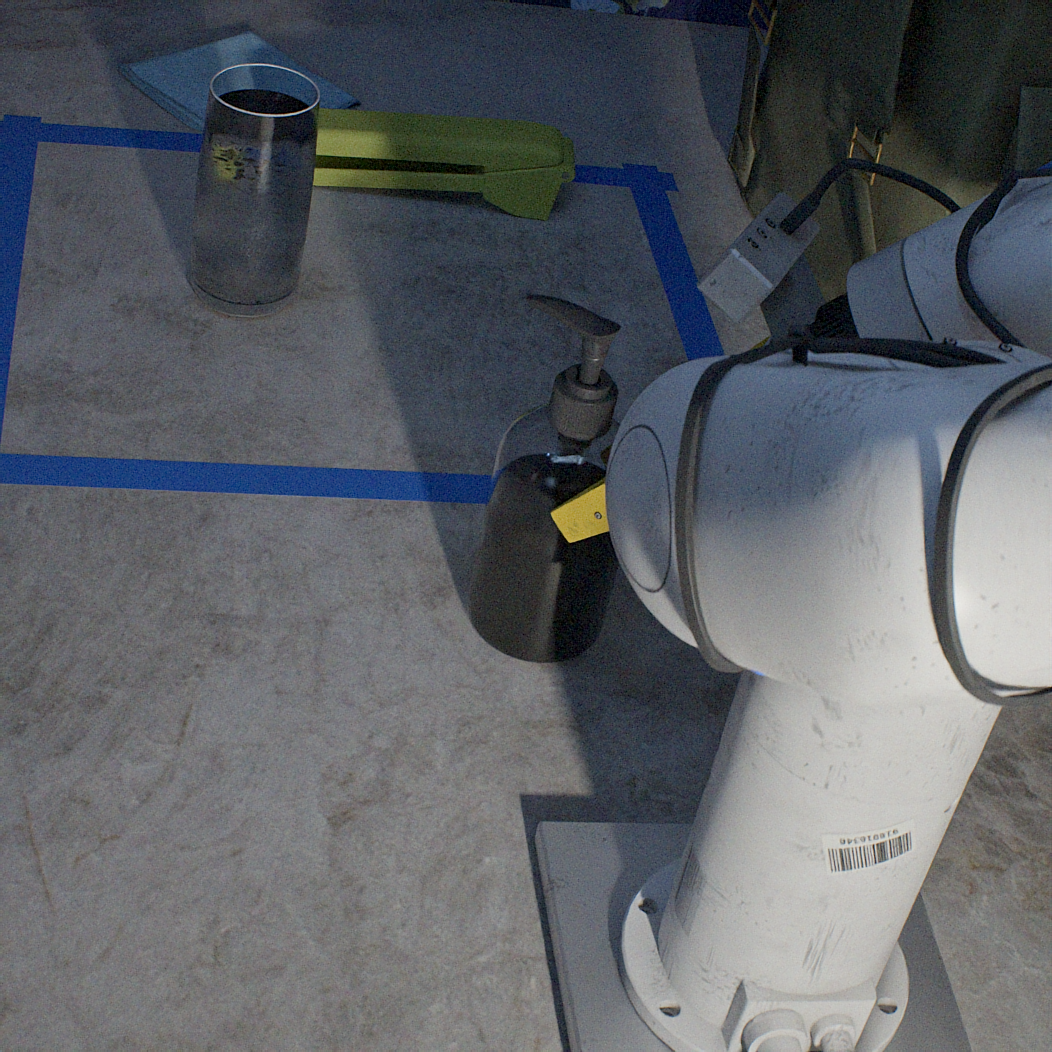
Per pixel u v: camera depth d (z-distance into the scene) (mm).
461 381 1205
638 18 1637
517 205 1354
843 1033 819
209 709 967
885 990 870
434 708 993
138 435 1117
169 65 1438
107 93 1404
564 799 960
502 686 1013
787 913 790
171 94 1407
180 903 874
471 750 975
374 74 1486
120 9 1506
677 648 1056
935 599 538
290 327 1220
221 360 1183
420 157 1332
